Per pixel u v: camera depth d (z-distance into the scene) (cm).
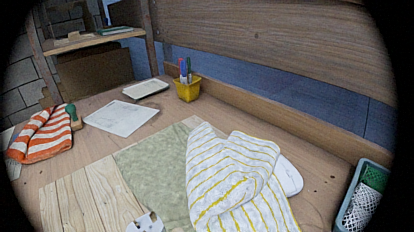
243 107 52.1
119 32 78.4
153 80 73.4
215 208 21.1
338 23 29.7
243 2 44.0
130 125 49.0
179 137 38.8
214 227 21.9
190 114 52.5
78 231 24.5
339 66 32.7
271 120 45.9
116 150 40.7
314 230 23.4
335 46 31.8
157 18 80.3
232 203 20.6
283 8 36.9
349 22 28.0
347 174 31.0
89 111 57.4
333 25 30.6
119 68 104.1
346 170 31.8
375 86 28.4
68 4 87.4
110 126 49.1
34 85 130.1
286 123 42.6
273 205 24.5
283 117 42.6
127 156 33.5
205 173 25.2
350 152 32.3
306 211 26.1
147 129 47.2
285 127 43.2
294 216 25.6
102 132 47.0
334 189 28.7
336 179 30.4
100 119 52.5
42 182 32.6
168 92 66.6
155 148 36.0
